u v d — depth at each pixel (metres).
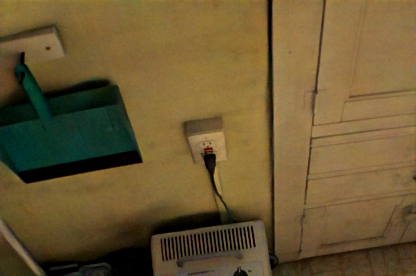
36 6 0.784
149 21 0.865
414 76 1.112
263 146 1.305
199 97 1.085
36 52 0.854
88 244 1.642
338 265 2.040
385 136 1.312
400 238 2.007
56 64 0.913
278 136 1.236
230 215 1.478
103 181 1.319
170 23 0.879
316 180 1.471
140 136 1.173
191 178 1.388
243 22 0.908
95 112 1.009
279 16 0.881
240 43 0.957
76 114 0.945
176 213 1.558
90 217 1.482
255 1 0.867
